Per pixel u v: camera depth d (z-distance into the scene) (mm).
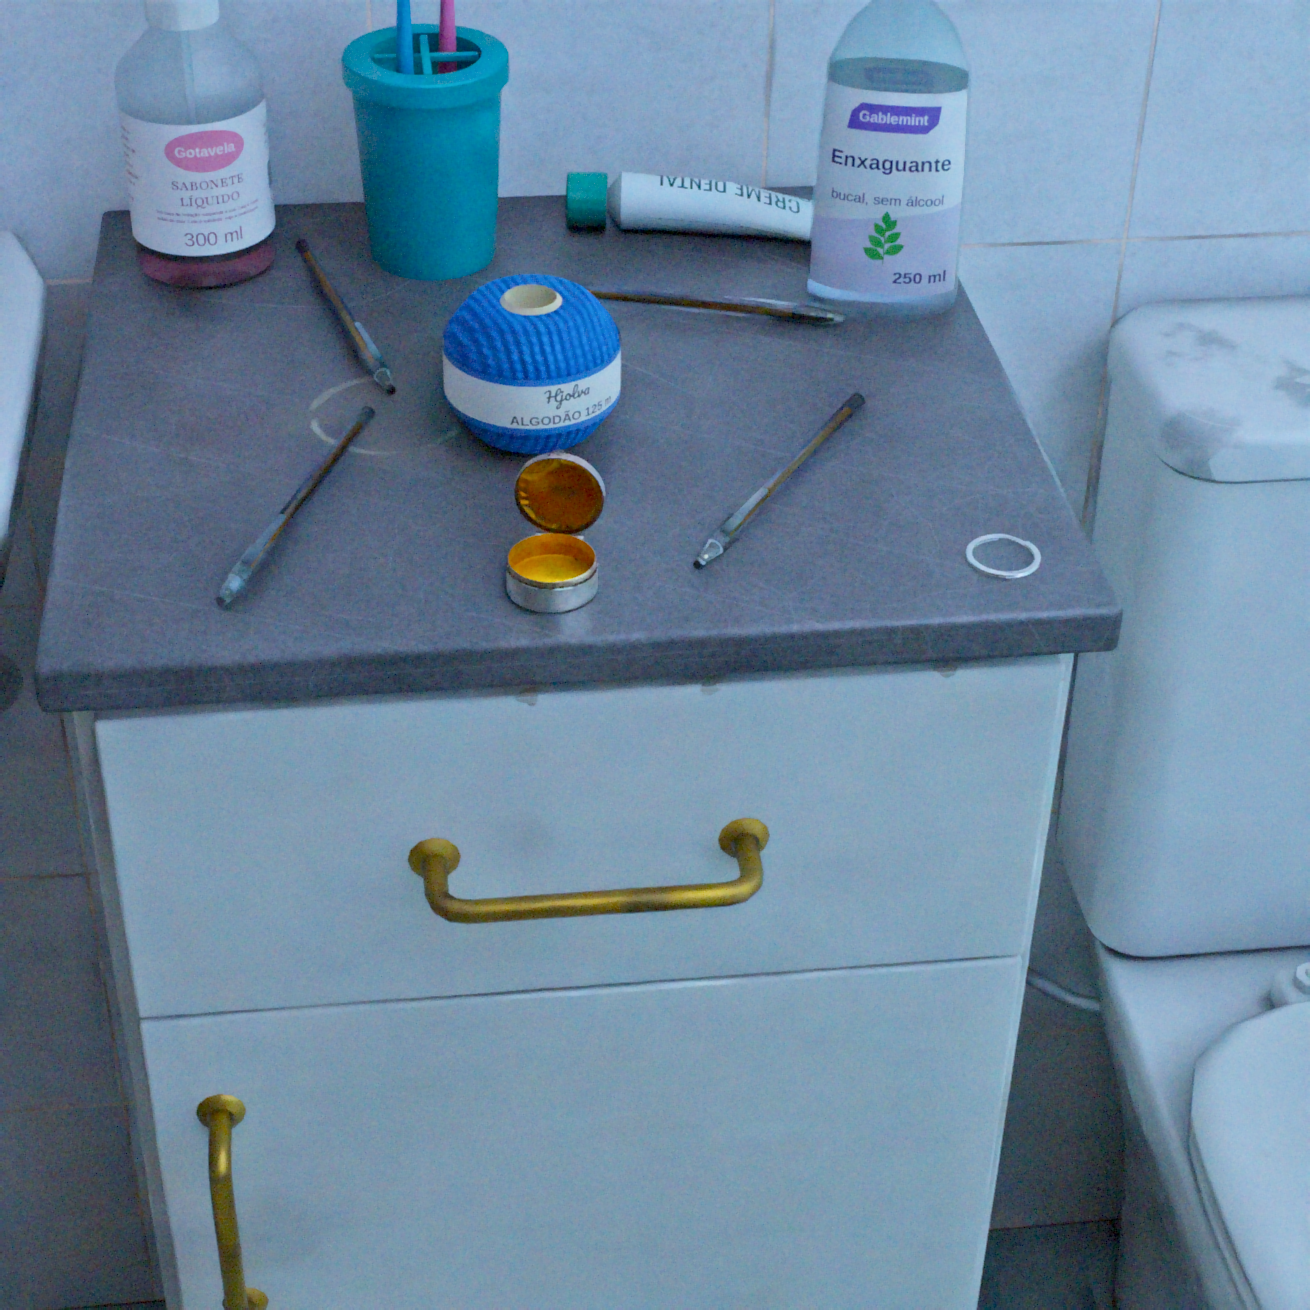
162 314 1113
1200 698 1283
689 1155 1093
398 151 1105
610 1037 1042
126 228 1186
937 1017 1060
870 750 965
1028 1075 1663
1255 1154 1224
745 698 942
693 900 950
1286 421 1190
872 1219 1134
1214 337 1255
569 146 1216
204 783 934
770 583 939
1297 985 1356
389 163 1111
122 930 1000
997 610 926
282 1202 1078
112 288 1133
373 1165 1071
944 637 926
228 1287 1050
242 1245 1091
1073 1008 1500
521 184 1225
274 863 961
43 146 1182
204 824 945
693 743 952
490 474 1002
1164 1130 1306
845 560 953
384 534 963
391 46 1137
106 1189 1617
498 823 964
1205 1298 1279
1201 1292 1291
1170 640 1263
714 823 978
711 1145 1090
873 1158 1109
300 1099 1041
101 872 980
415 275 1144
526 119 1205
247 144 1102
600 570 944
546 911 943
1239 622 1255
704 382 1069
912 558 955
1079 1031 1644
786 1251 1140
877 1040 1064
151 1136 1073
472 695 929
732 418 1044
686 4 1180
